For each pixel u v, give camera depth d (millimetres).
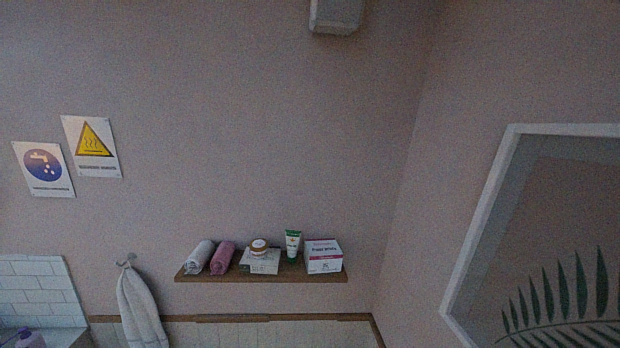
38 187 656
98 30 537
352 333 964
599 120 267
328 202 739
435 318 540
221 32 554
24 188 658
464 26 486
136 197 690
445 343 503
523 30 360
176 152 650
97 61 559
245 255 694
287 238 706
